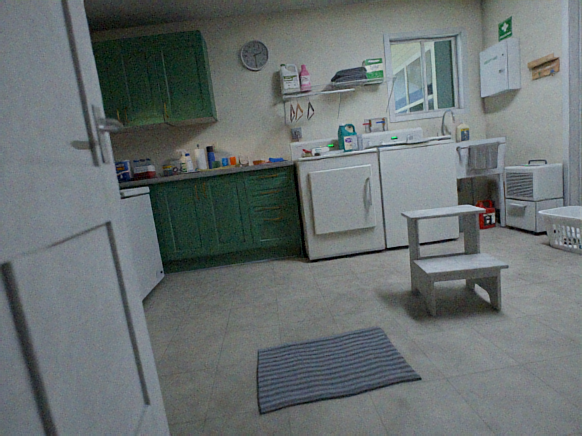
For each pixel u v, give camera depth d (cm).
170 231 283.9
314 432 101.4
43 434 46.6
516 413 98.4
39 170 53.6
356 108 338.9
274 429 104.6
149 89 290.0
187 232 285.3
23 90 54.3
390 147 268.4
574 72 249.6
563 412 96.4
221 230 287.4
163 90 290.5
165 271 295.1
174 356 156.1
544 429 91.7
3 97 47.0
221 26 317.3
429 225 281.0
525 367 117.7
